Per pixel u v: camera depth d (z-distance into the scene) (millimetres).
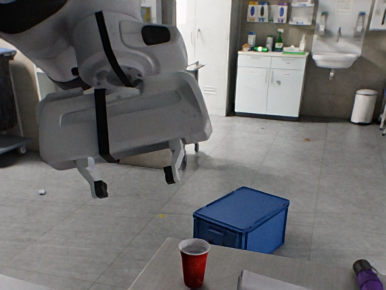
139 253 2897
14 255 2834
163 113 507
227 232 2625
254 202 2926
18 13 521
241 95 6261
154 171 4284
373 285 1080
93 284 2574
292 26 6178
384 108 6297
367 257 2969
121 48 503
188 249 1133
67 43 571
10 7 519
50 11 522
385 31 5937
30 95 4401
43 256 2831
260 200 2960
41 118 522
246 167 4489
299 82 5994
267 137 5509
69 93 538
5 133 4573
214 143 5203
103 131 506
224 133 5610
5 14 524
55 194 3697
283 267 1228
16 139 4444
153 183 4004
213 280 1157
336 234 3244
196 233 2773
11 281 1134
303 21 6023
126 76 533
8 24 530
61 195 3684
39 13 522
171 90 511
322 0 5969
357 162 4734
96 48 502
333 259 2925
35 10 520
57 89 4294
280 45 6219
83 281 2598
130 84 552
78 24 517
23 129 4581
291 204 3698
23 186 3819
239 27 6355
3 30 538
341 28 6037
